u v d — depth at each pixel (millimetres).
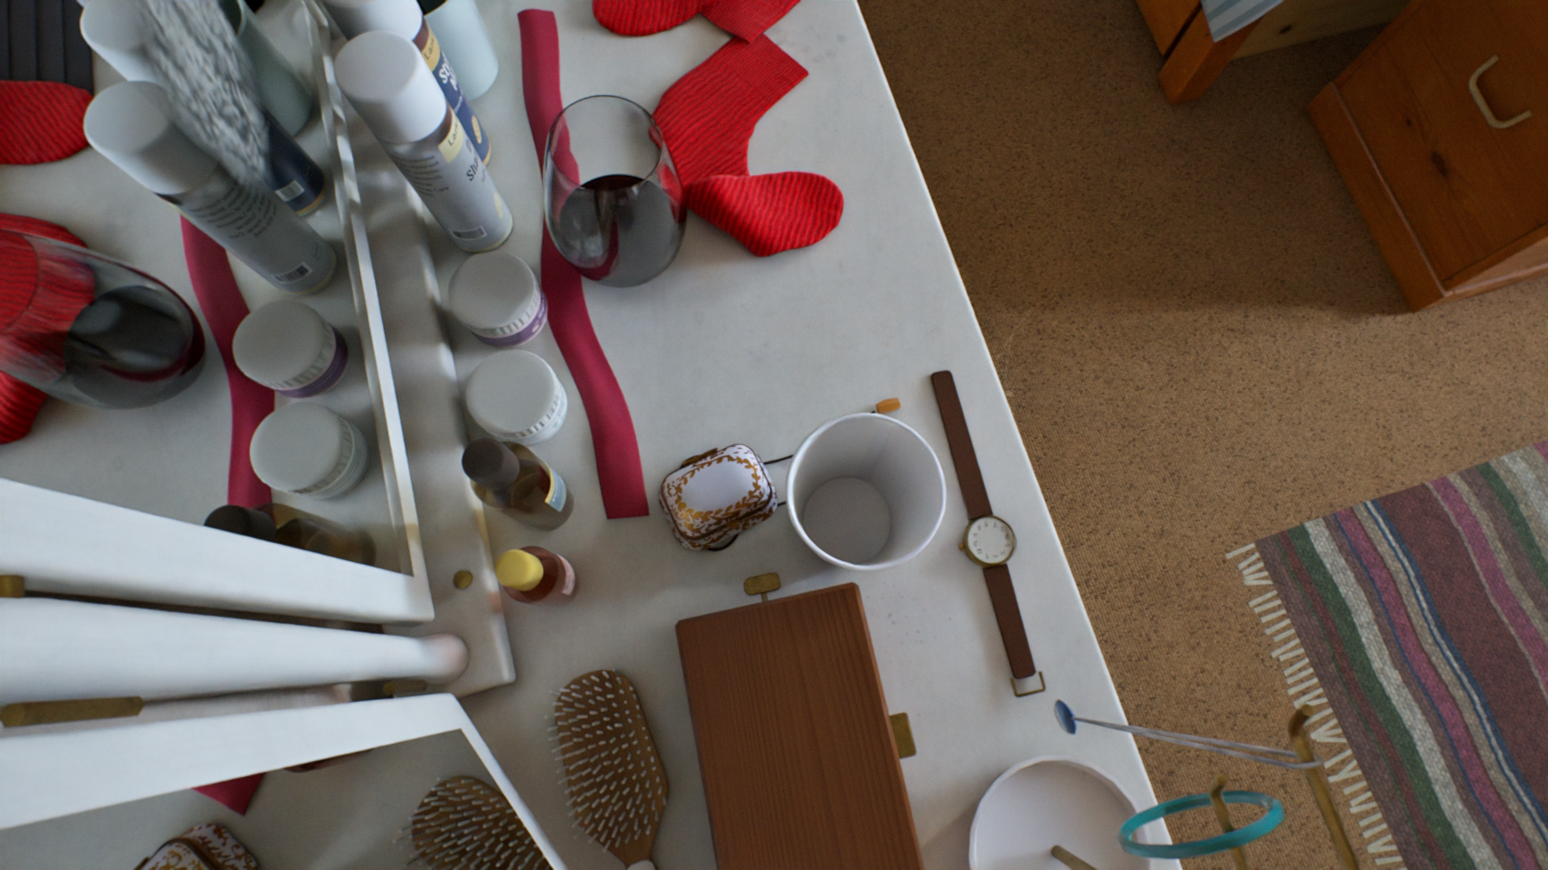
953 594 554
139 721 335
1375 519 1357
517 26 665
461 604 521
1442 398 1424
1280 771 1250
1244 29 1392
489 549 546
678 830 510
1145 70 1587
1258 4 1190
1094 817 514
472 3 590
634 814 503
